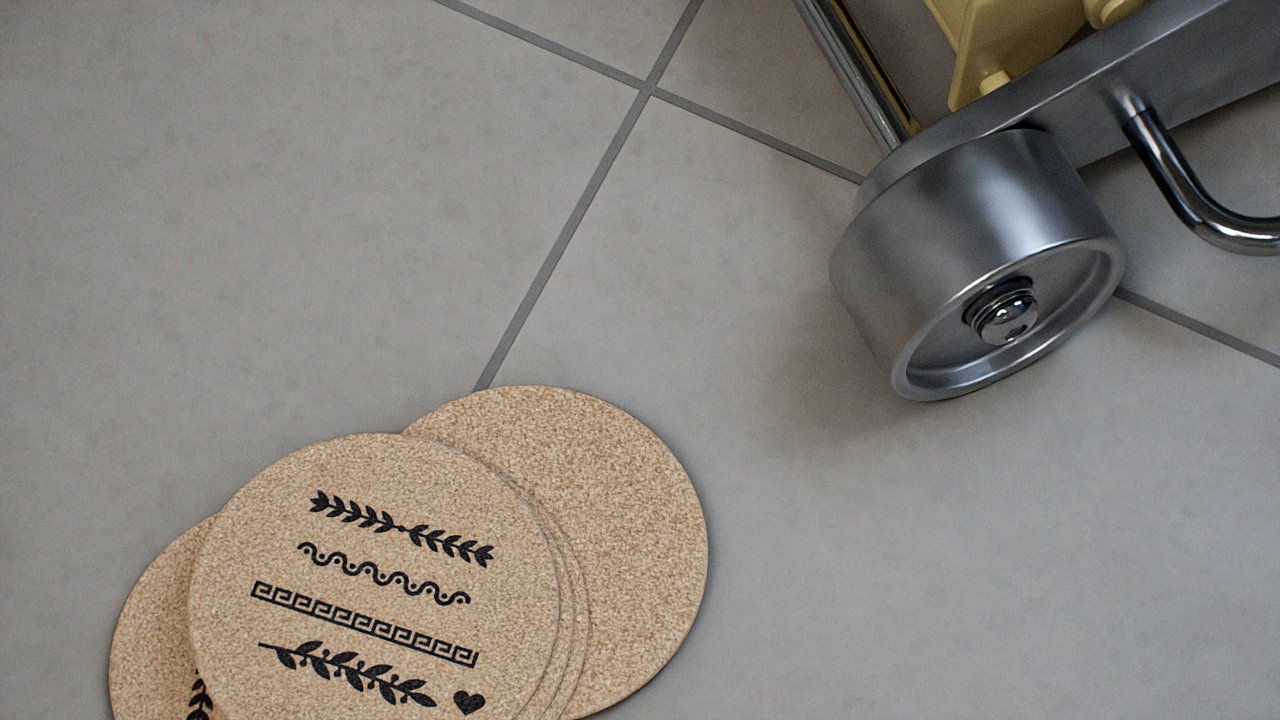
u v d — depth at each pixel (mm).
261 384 909
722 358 917
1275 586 890
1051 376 917
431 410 907
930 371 903
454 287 925
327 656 852
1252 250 891
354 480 875
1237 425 912
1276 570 892
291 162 942
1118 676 877
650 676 866
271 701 846
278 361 913
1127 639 882
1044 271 881
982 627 882
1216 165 950
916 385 892
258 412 905
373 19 965
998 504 899
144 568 883
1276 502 902
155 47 958
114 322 917
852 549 892
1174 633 883
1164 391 916
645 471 892
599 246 932
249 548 865
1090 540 895
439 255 929
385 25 964
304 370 912
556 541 877
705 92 956
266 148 944
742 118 953
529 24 965
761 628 881
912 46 966
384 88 954
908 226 860
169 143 944
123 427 902
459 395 910
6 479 894
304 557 865
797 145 949
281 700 846
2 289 921
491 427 897
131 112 948
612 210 938
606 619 872
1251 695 875
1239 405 915
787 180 944
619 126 950
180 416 904
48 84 952
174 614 873
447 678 850
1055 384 916
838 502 898
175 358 912
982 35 892
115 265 925
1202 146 953
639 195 940
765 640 879
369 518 871
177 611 874
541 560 866
